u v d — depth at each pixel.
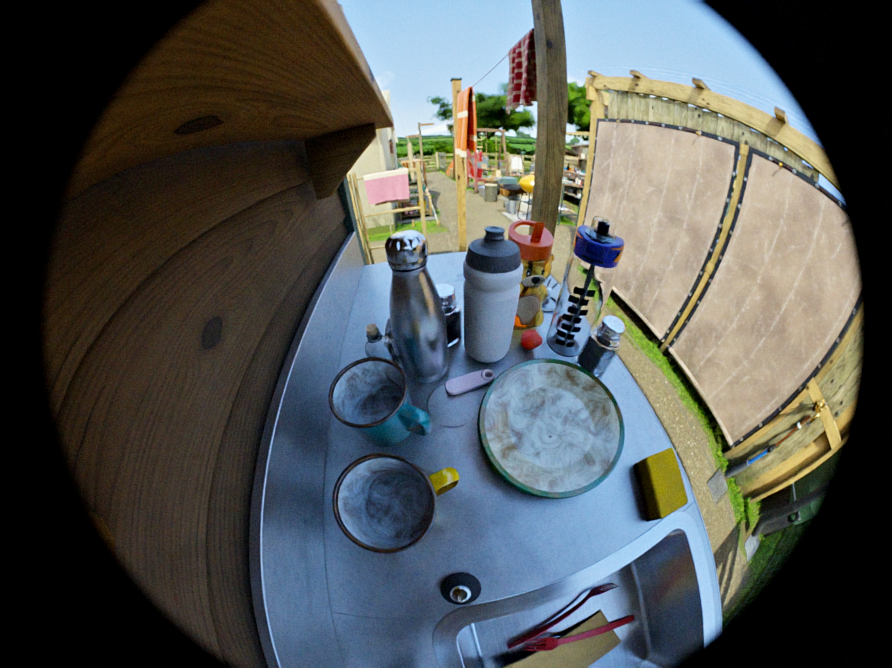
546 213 0.650
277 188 0.220
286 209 0.263
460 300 0.481
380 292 0.520
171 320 0.085
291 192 0.275
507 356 0.365
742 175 0.359
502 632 0.122
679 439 0.865
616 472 0.206
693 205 0.807
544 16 0.187
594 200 1.794
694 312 0.997
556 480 0.204
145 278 0.056
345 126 0.251
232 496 0.099
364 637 0.070
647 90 0.652
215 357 0.128
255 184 0.174
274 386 0.213
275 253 0.237
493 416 0.271
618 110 1.034
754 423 0.449
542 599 0.107
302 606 0.068
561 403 0.287
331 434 0.271
